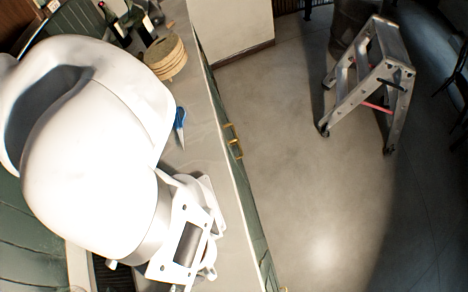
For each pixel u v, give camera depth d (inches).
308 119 55.52
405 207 35.05
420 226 30.34
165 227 4.71
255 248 17.41
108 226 3.14
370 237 36.57
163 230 4.64
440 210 27.88
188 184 14.43
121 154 3.48
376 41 59.96
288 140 54.74
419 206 32.79
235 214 15.49
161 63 21.26
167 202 5.07
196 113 20.94
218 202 16.30
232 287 12.99
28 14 7.29
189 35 28.30
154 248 4.40
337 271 36.34
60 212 2.21
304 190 47.78
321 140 51.74
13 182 9.65
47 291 8.98
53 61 3.52
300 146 52.96
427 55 48.32
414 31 55.74
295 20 76.36
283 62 67.25
